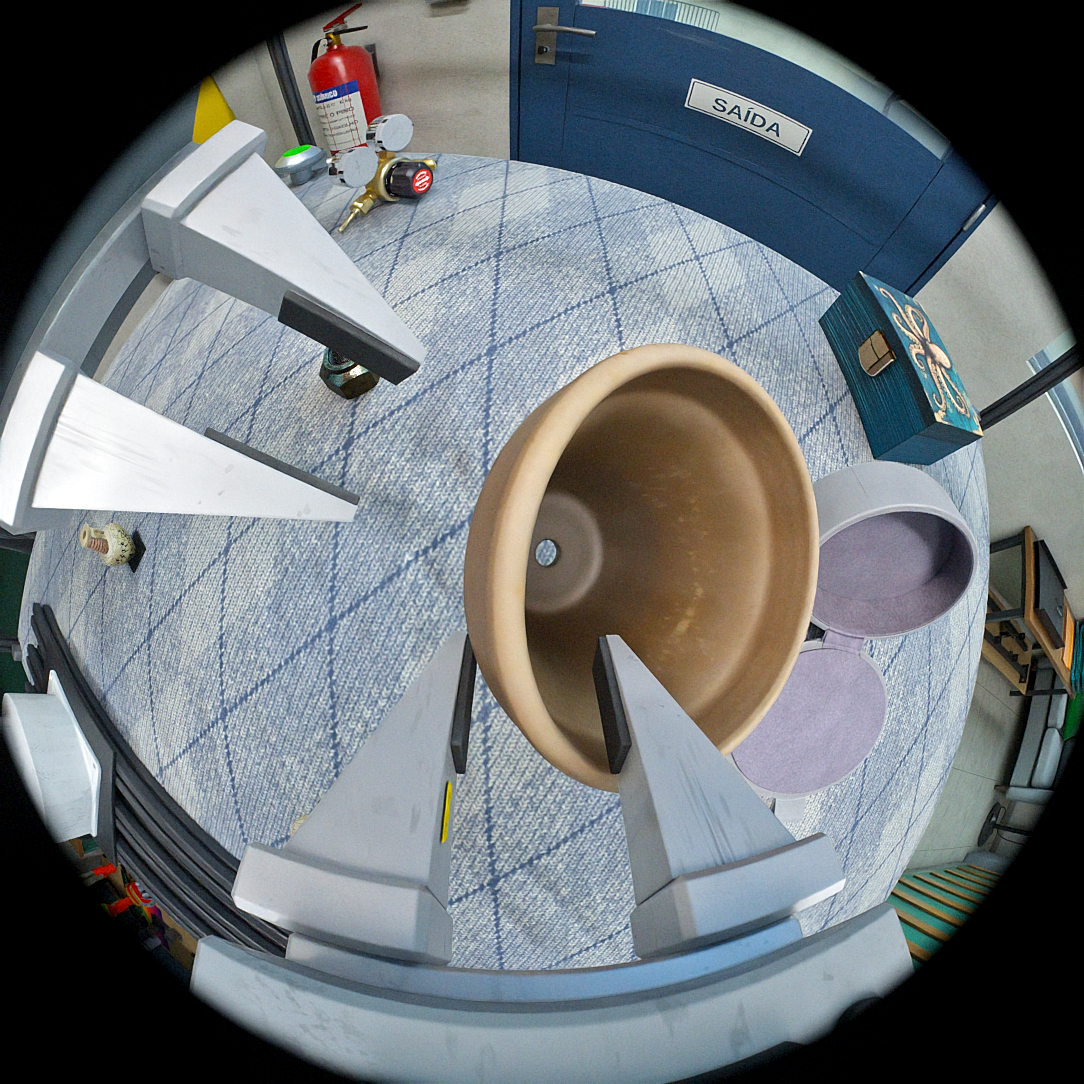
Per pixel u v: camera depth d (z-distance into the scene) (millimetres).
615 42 286
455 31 294
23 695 97
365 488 243
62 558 213
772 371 279
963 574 158
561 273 292
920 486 143
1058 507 452
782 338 290
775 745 202
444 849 52
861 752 200
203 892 142
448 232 304
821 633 232
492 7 225
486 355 268
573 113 494
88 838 120
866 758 210
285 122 539
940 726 213
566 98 459
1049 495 470
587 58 342
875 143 242
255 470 54
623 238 309
